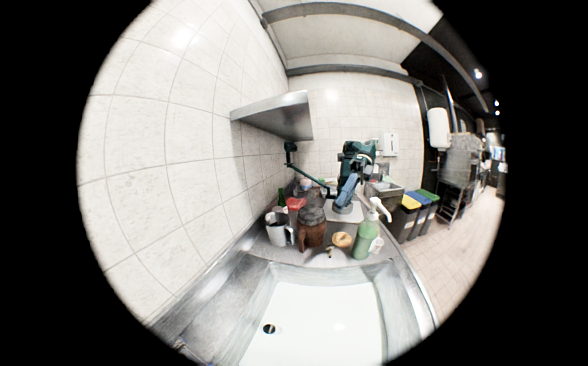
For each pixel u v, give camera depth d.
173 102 0.124
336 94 1.158
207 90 0.216
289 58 1.176
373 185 1.130
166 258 0.073
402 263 0.152
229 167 0.344
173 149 0.148
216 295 0.127
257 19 0.305
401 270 0.130
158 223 0.090
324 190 0.971
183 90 0.140
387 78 0.875
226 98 0.303
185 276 0.092
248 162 0.461
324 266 0.273
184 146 0.178
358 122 1.155
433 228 0.560
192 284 0.092
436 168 0.801
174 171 0.152
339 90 1.136
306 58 1.133
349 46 0.788
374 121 1.091
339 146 1.270
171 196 0.138
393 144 0.966
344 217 0.537
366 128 1.140
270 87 0.696
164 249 0.080
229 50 0.238
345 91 1.118
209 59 0.176
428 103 0.666
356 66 0.882
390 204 0.855
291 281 0.317
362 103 1.091
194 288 0.087
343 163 0.531
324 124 1.271
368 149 0.274
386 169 1.131
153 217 0.083
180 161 0.168
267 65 0.613
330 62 1.067
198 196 0.214
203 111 0.221
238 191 0.383
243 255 0.323
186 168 0.185
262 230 0.503
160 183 0.115
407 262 0.139
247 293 0.168
